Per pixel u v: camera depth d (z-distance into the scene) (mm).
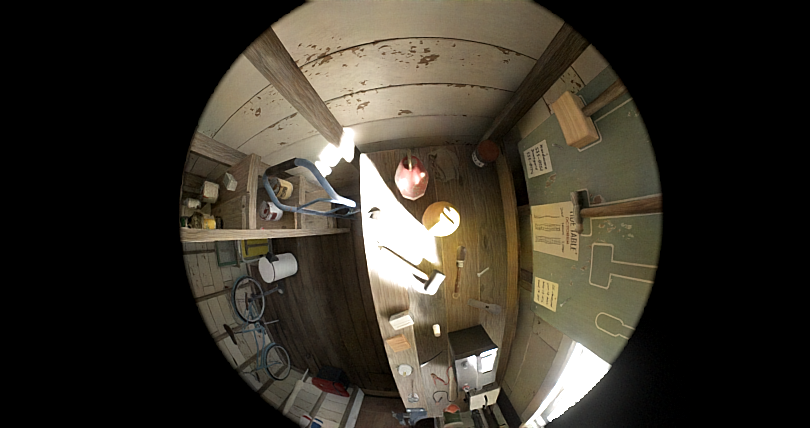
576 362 208
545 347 399
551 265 373
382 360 1423
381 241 642
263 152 540
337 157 866
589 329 172
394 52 278
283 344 1367
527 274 585
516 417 291
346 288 1474
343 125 577
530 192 467
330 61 253
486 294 638
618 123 99
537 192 430
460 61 319
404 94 462
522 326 614
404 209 652
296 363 1347
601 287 177
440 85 427
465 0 108
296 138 556
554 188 350
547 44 166
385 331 618
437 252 645
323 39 172
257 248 1225
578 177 256
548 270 385
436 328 597
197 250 492
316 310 1443
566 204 310
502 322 630
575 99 166
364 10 126
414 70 356
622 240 137
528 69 296
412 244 645
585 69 138
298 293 1448
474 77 383
